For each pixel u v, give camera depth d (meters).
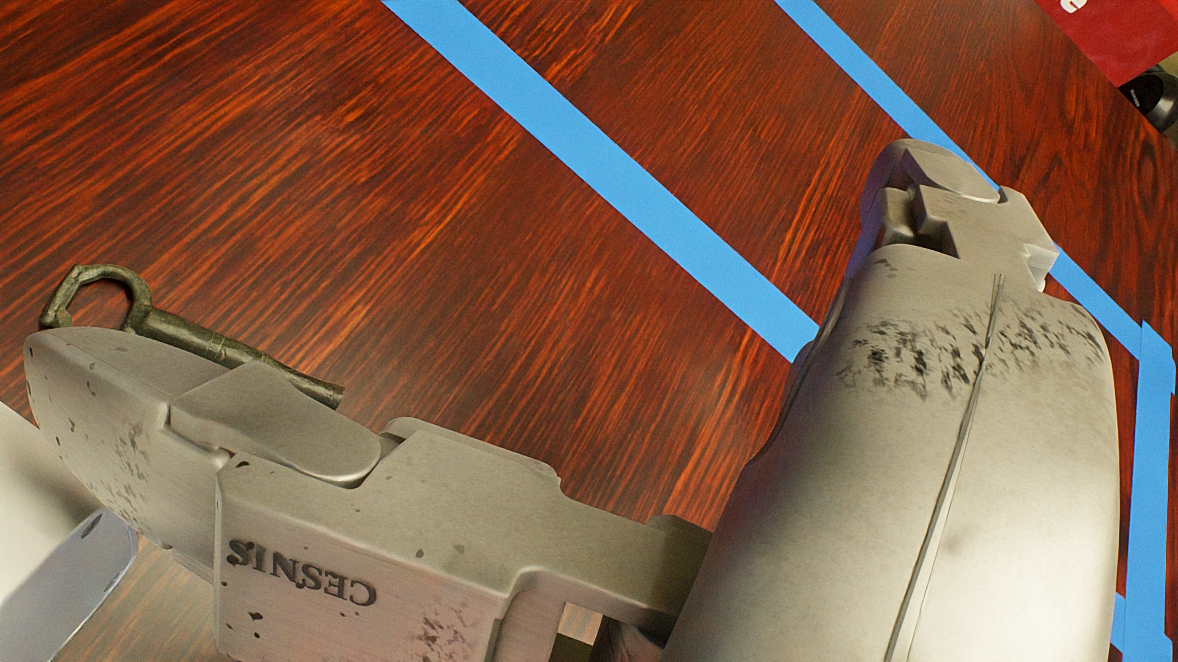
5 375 0.220
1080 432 0.090
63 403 0.115
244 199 0.271
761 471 0.094
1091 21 0.870
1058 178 0.564
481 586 0.090
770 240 0.394
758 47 0.448
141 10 0.278
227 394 0.107
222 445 0.104
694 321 0.350
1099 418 0.092
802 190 0.420
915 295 0.107
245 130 0.280
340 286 0.276
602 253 0.339
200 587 0.224
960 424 0.089
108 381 0.108
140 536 0.222
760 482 0.092
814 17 0.487
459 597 0.091
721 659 0.076
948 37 0.562
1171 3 0.832
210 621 0.222
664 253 0.356
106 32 0.269
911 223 0.148
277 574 0.096
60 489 0.152
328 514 0.094
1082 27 0.877
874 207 0.162
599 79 0.376
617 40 0.392
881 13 0.528
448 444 0.109
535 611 0.097
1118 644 0.409
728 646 0.076
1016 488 0.084
